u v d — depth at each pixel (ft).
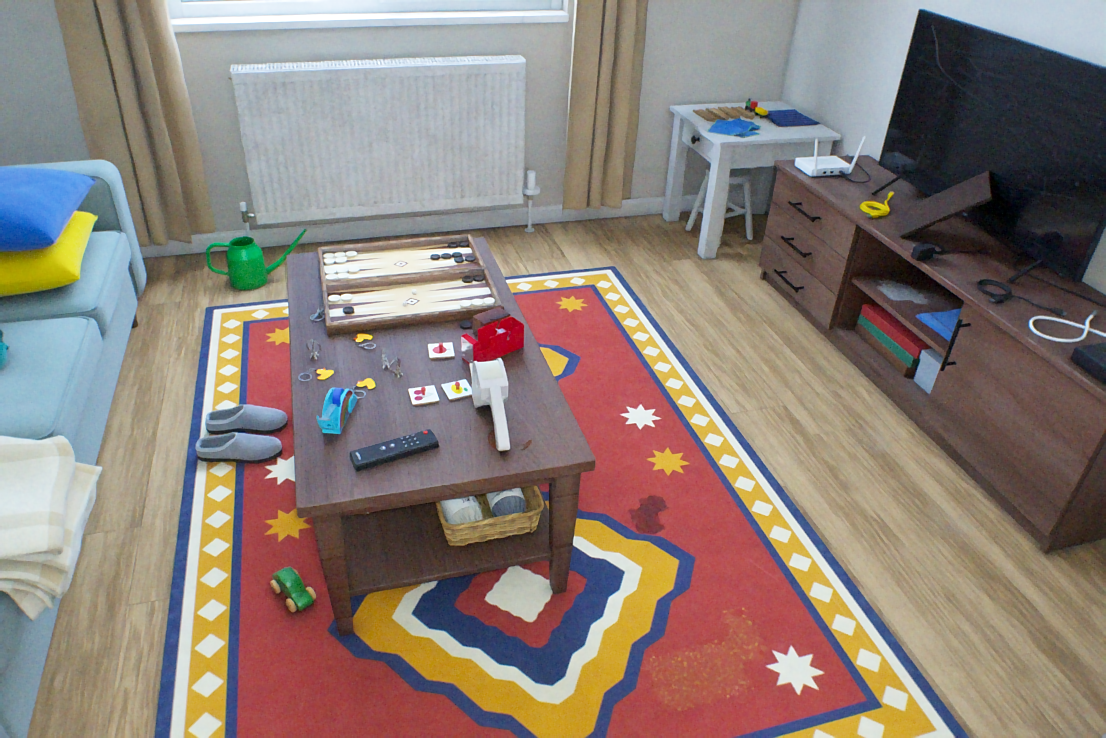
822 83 11.040
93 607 5.992
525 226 11.975
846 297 9.158
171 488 7.092
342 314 6.828
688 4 10.897
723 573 6.498
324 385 6.007
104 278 7.431
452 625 5.978
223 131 10.149
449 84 10.217
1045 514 6.688
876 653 5.900
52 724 5.198
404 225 11.504
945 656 5.922
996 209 7.817
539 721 5.359
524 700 5.485
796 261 9.874
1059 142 7.031
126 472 7.238
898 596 6.387
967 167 8.103
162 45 8.955
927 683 5.698
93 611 5.962
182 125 9.529
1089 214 6.841
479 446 5.493
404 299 7.079
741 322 9.882
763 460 7.726
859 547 6.819
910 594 6.408
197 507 6.879
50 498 4.603
